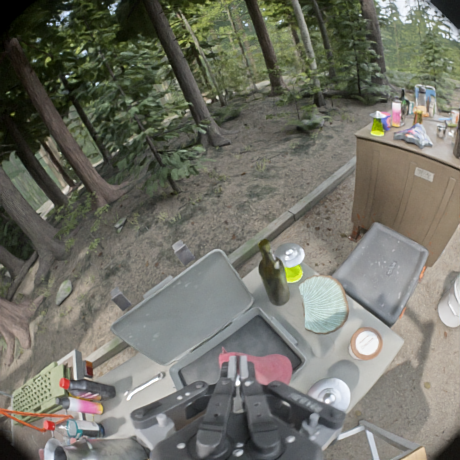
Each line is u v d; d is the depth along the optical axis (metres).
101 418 0.428
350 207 1.752
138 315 0.433
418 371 0.618
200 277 0.482
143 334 0.452
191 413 0.093
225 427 0.066
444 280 0.872
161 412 0.075
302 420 0.076
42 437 0.369
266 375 0.180
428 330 0.743
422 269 0.585
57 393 0.563
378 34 2.999
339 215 1.739
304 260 1.542
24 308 2.133
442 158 0.521
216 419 0.070
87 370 0.796
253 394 0.096
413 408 0.481
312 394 0.305
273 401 0.097
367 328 0.391
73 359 0.800
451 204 0.574
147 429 0.064
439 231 0.706
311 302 0.524
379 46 3.310
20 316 2.013
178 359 0.510
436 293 0.857
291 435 0.059
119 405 0.470
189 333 0.516
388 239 0.761
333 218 1.742
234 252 1.727
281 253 0.611
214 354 0.531
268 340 0.514
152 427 0.067
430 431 0.308
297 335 0.519
